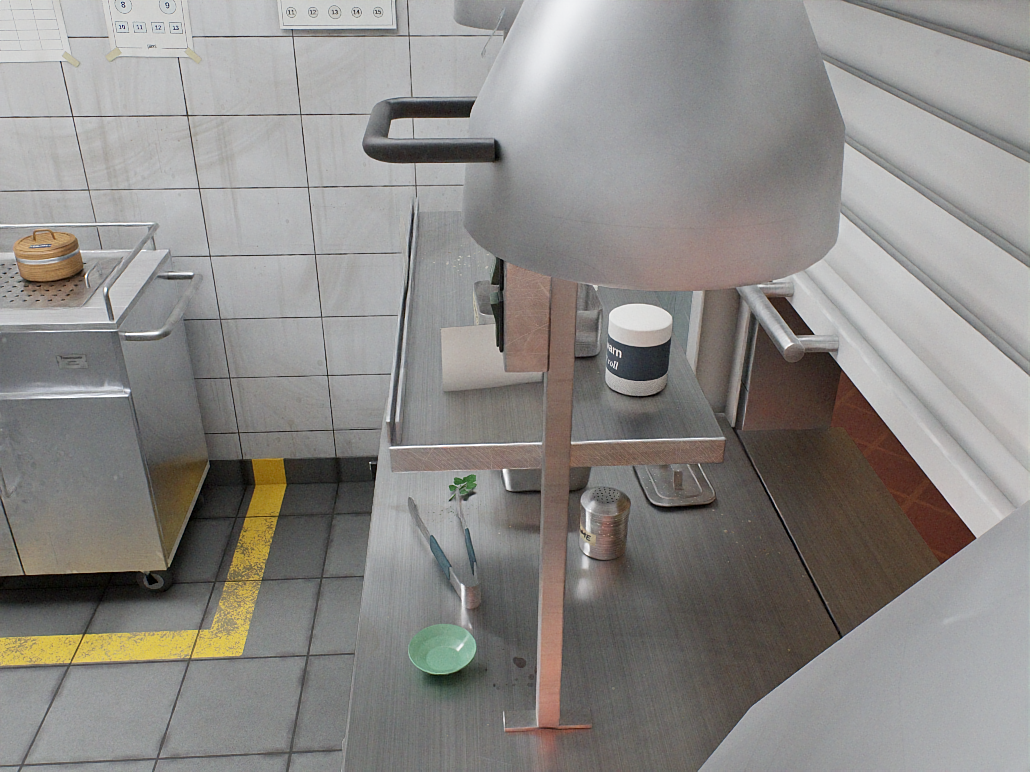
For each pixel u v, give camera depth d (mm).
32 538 2388
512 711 1068
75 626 2474
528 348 789
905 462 3187
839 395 3594
